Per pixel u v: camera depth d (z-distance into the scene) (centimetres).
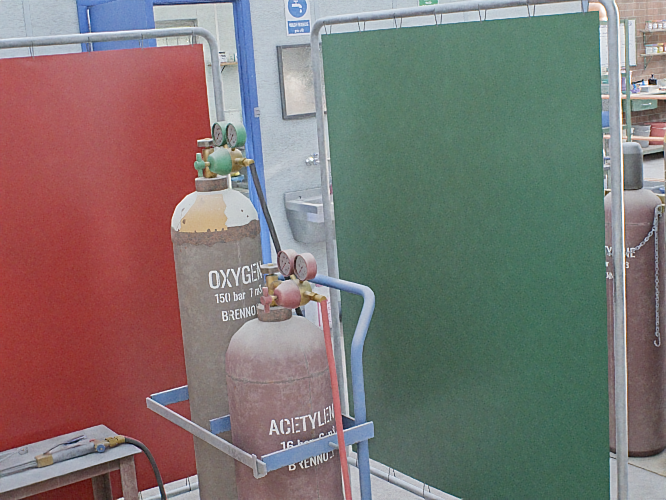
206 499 281.5
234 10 610.8
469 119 286.0
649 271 403.8
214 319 267.8
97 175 319.2
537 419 285.1
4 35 533.0
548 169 266.6
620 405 258.9
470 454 310.7
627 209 400.8
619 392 258.3
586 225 259.6
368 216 330.4
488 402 300.2
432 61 294.4
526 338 283.2
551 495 285.5
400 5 671.2
